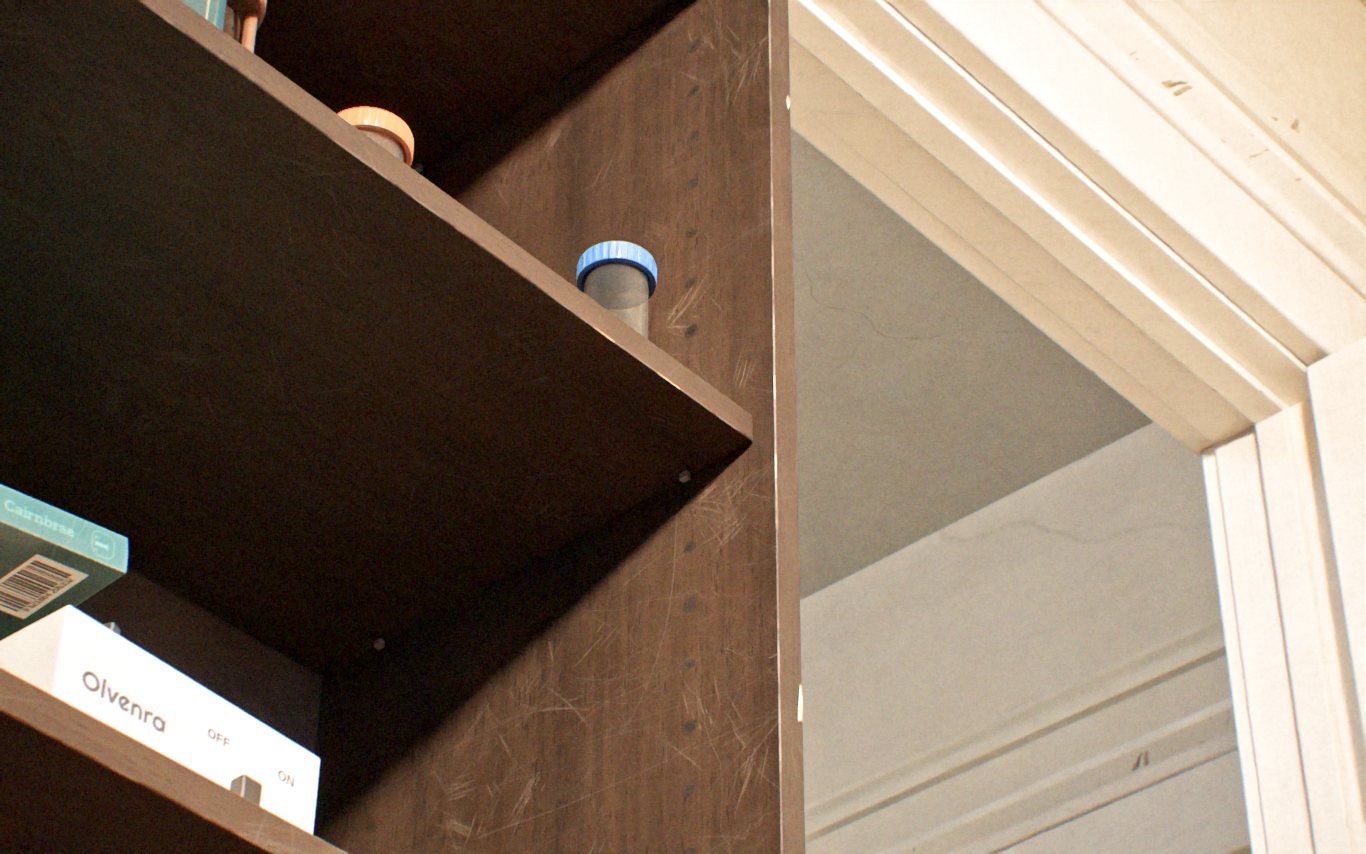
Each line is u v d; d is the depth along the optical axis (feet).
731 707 4.410
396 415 4.625
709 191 5.068
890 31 8.279
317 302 4.432
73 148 4.198
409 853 4.764
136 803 3.434
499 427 4.644
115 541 4.287
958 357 12.640
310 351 4.514
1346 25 10.926
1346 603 8.758
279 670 5.087
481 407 4.609
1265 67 10.158
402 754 4.901
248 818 3.506
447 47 5.498
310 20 5.452
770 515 4.558
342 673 5.125
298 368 4.544
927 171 8.687
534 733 4.694
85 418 4.638
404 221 4.300
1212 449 9.625
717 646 4.497
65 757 3.364
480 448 4.683
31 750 3.354
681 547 4.666
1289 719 8.878
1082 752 12.325
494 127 5.636
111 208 4.287
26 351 4.521
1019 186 8.684
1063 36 8.846
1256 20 10.277
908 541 13.594
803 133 8.604
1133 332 9.205
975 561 13.276
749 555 4.546
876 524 13.502
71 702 3.516
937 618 13.268
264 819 3.525
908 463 13.173
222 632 5.022
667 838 4.369
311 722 5.092
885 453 13.123
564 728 4.650
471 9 5.428
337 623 5.034
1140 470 12.861
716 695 4.445
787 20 5.236
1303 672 8.877
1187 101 9.193
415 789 4.832
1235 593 9.246
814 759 13.372
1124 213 8.825
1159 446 12.853
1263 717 8.946
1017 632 12.896
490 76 5.551
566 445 4.676
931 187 8.737
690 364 4.875
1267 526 9.288
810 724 13.496
